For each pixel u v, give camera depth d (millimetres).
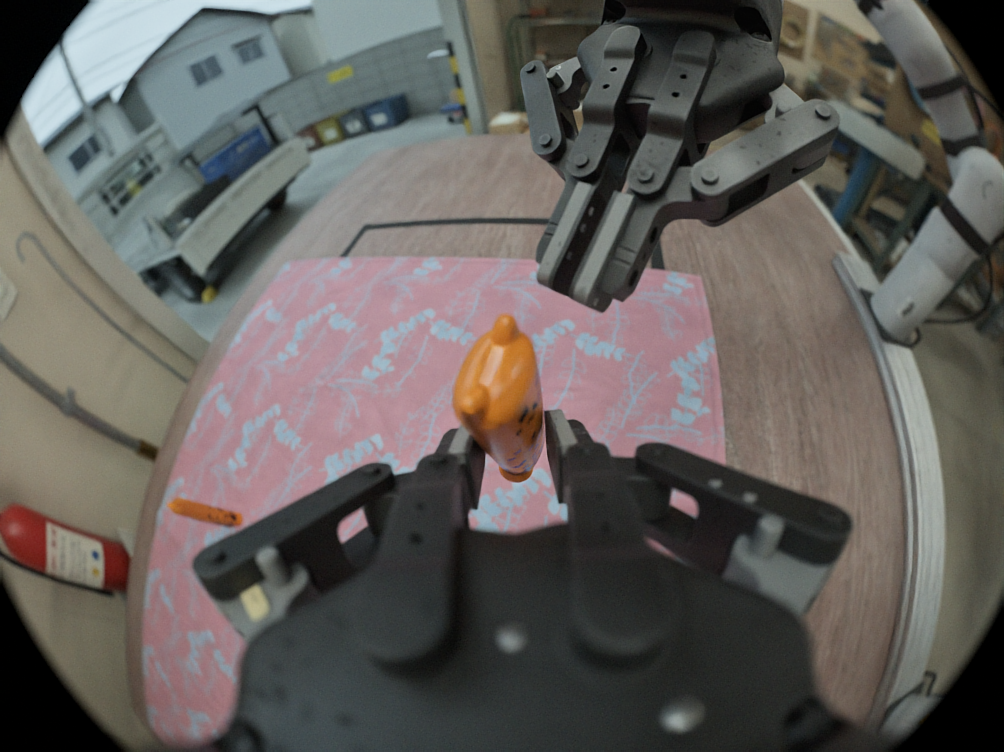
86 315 269
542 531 55
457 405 80
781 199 491
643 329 358
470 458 93
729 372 313
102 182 1046
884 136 445
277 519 54
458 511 63
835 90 1506
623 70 73
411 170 704
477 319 399
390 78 3019
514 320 83
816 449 244
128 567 250
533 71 99
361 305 447
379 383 367
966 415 520
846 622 128
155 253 1298
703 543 57
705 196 70
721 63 58
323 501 63
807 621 151
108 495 301
